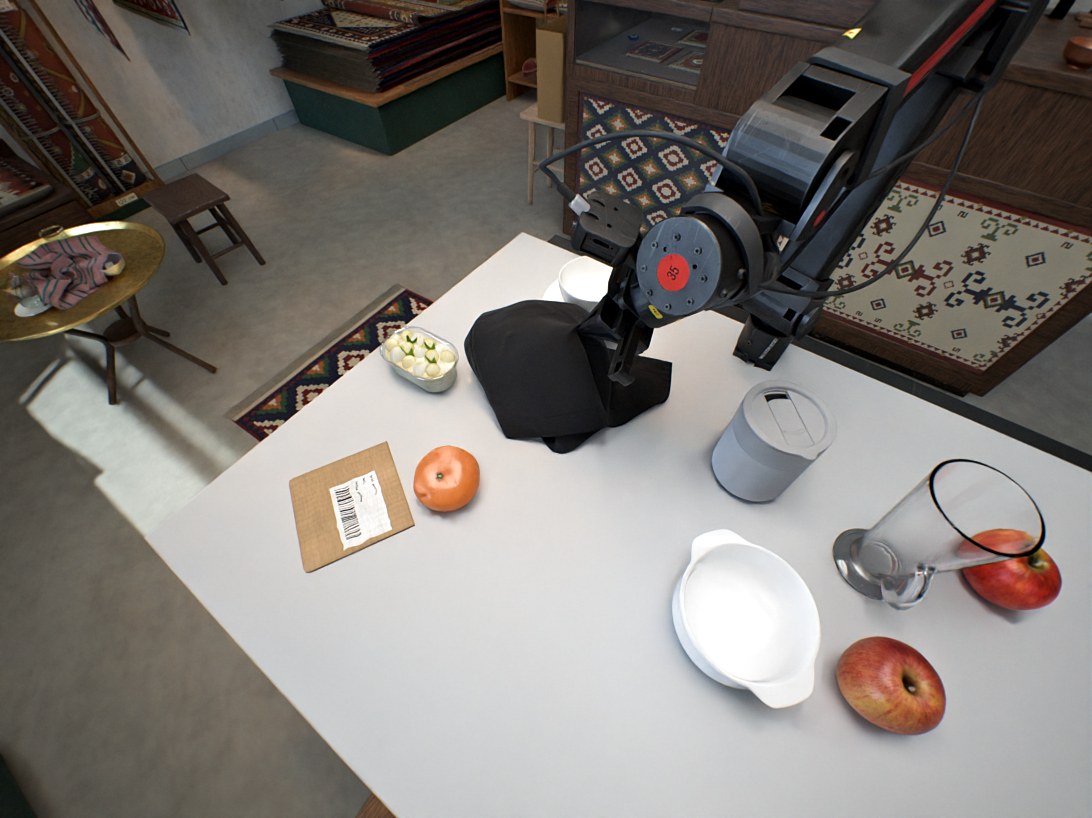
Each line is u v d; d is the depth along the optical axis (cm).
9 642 105.1
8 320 113.3
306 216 215.1
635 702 36.8
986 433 52.5
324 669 38.1
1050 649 38.9
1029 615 40.6
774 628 39.1
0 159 170.7
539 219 213.2
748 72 119.0
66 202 168.7
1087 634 39.5
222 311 175.0
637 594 41.9
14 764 91.2
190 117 234.0
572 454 50.8
